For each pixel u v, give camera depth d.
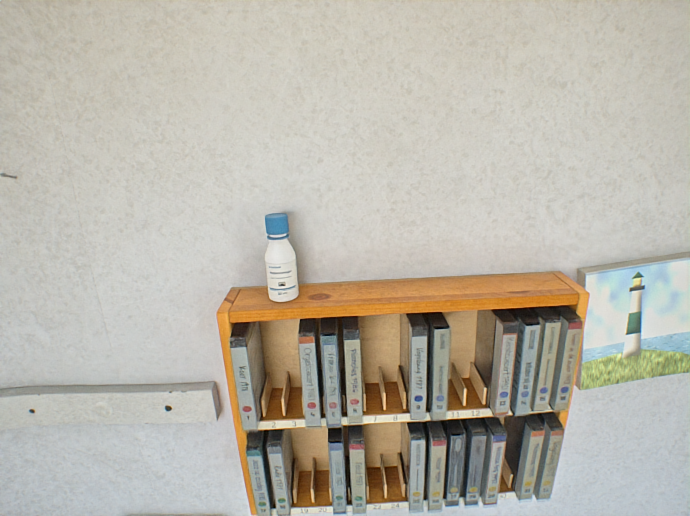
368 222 0.440
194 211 0.431
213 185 0.423
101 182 0.418
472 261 0.458
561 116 0.412
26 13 0.368
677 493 0.581
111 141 0.405
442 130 0.413
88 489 0.549
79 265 0.446
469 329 0.479
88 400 0.480
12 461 0.528
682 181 0.436
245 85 0.394
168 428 0.517
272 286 0.410
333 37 0.383
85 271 0.448
